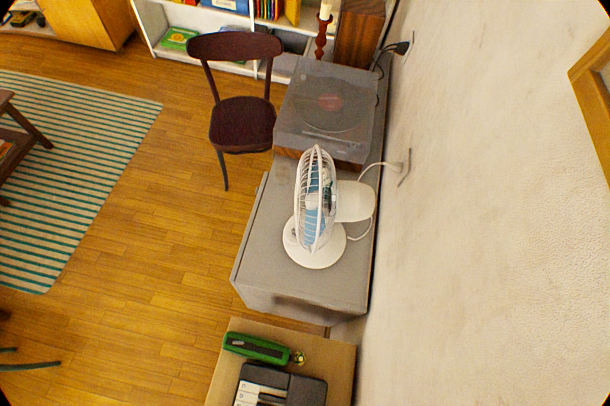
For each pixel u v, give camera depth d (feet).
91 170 5.765
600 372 0.700
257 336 2.620
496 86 1.489
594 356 0.730
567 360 0.804
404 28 4.251
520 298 1.027
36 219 5.185
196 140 6.391
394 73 4.237
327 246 2.918
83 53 7.339
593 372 0.720
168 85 7.094
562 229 0.922
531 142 1.149
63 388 4.083
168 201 5.636
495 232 1.242
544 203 1.017
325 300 2.761
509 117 1.325
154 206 5.557
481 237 1.331
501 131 1.361
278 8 6.013
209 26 7.511
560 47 1.099
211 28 7.550
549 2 1.209
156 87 7.024
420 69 2.942
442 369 1.394
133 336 4.493
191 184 5.863
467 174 1.580
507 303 1.082
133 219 5.392
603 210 0.802
